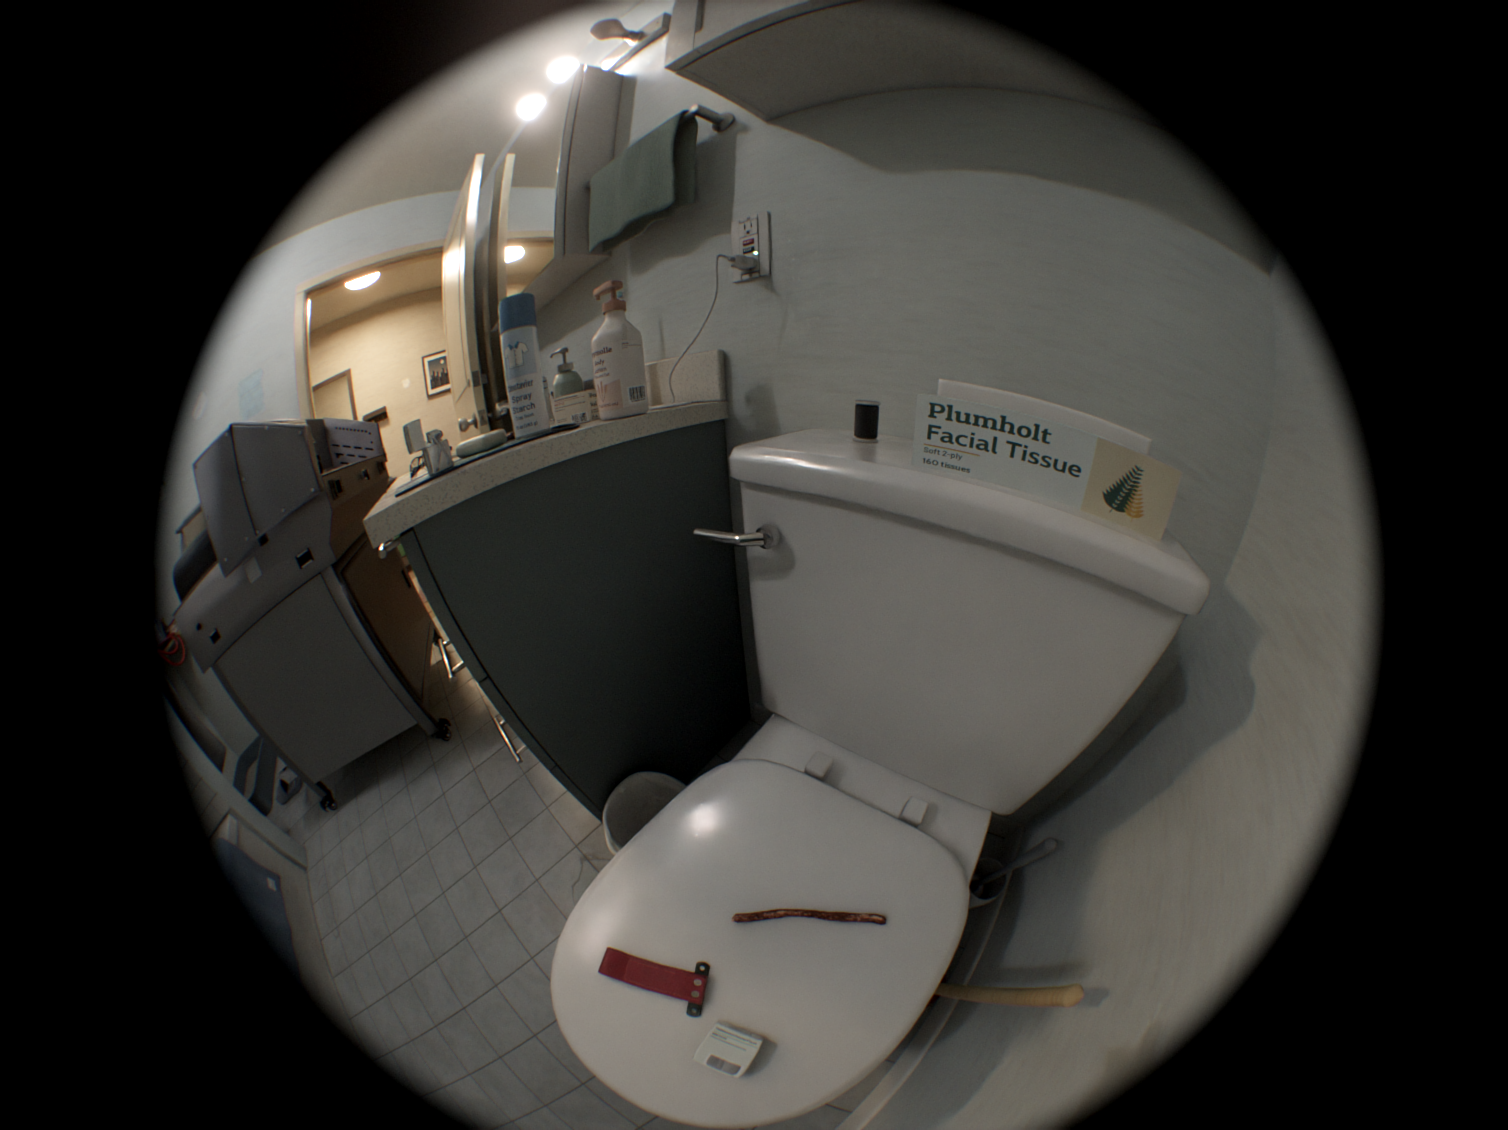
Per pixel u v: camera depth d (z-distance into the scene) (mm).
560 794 755
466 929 355
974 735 314
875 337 356
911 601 291
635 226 378
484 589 318
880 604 313
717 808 358
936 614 281
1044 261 183
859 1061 104
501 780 754
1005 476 220
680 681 678
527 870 552
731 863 301
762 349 450
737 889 276
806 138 201
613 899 254
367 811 486
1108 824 275
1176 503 211
